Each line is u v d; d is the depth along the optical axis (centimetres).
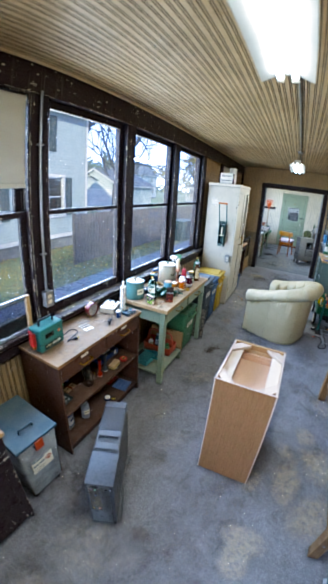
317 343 359.0
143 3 83.4
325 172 560.8
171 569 111.6
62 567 105.4
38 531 122.9
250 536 130.1
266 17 59.2
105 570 107.9
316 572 102.1
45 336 162.5
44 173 162.1
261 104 198.2
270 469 177.7
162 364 261.2
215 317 422.9
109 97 195.1
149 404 240.2
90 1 80.7
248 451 158.1
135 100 217.5
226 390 153.6
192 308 323.4
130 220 262.6
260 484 165.9
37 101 142.0
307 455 187.7
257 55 84.7
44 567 103.0
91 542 122.7
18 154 143.1
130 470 174.5
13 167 142.6
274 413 234.2
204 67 143.6
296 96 167.7
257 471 176.5
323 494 153.2
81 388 197.1
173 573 109.4
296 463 181.2
